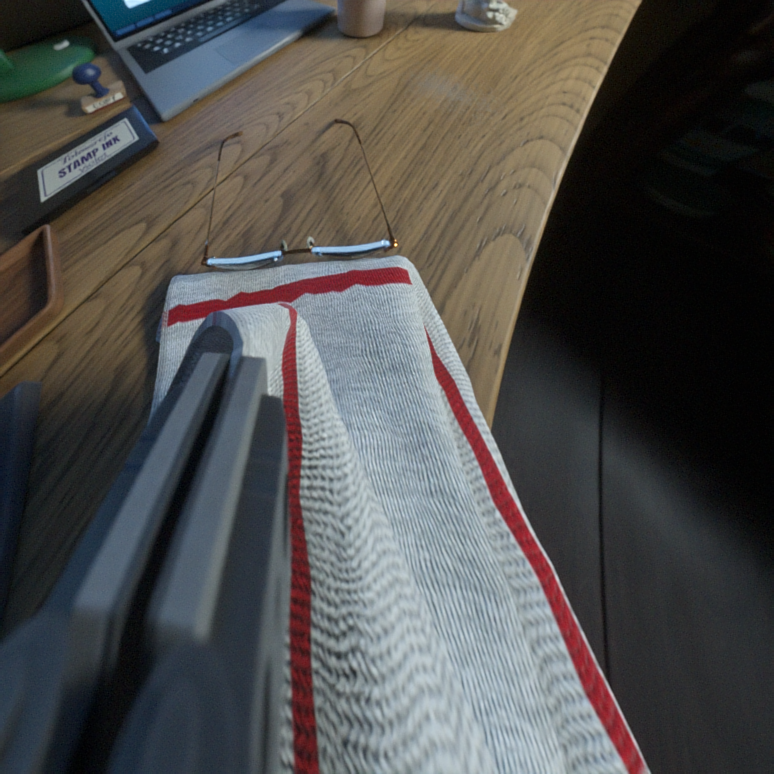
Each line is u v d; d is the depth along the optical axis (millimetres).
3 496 140
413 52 356
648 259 739
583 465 553
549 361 628
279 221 213
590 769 103
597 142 776
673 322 665
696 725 458
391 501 119
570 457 557
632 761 104
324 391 113
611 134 790
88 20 611
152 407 152
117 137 293
